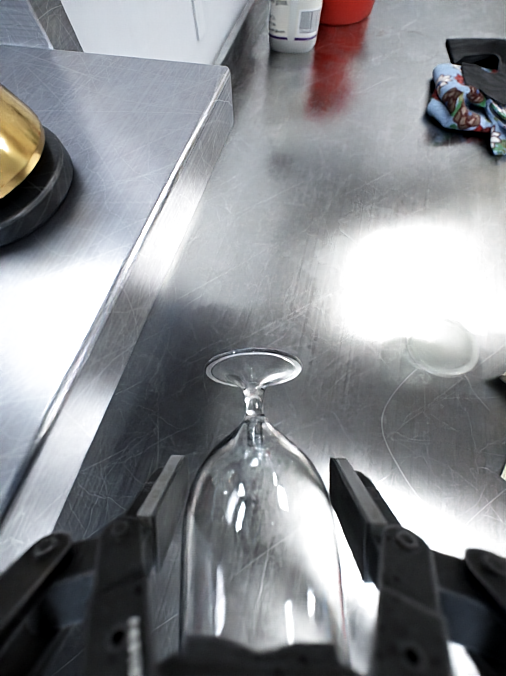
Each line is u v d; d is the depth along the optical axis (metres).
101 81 0.159
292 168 0.403
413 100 0.447
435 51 0.495
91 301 0.104
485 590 0.057
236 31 0.441
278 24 0.482
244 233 0.362
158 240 0.128
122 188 0.126
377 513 0.079
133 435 0.275
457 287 0.317
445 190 0.372
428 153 0.400
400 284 0.323
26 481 0.085
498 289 0.314
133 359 0.305
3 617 0.052
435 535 0.232
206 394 0.286
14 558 0.088
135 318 0.125
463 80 0.432
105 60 0.168
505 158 0.389
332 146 0.416
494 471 0.247
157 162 0.131
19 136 0.101
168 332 0.315
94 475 0.263
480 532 0.231
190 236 0.365
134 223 0.117
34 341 0.099
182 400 0.285
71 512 0.252
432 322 0.303
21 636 0.064
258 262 0.344
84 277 0.108
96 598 0.052
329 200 0.376
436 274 0.325
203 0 0.351
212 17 0.384
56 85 0.160
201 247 0.358
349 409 0.274
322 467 0.256
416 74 0.472
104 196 0.124
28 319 0.102
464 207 0.360
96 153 0.136
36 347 0.098
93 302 0.104
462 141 0.406
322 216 0.366
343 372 0.288
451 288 0.317
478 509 0.237
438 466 0.251
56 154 0.119
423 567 0.061
